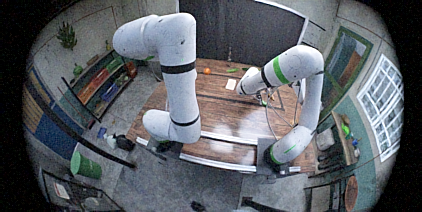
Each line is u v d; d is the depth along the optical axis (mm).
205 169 1248
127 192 873
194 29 219
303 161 551
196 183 1121
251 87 567
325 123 1328
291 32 859
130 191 897
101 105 1684
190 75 284
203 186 1099
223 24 1030
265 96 975
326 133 1064
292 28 818
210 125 767
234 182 1133
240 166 554
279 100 947
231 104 899
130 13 1585
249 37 1082
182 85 286
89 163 742
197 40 1245
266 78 426
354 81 642
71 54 675
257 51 1193
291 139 400
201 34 1168
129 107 1860
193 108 364
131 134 677
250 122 787
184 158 580
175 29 187
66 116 788
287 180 1065
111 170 1015
